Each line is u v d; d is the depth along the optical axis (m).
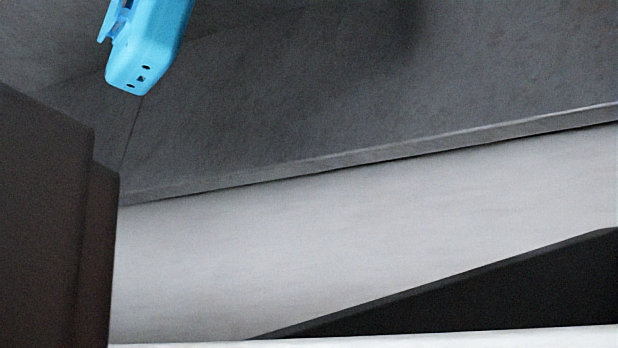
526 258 0.570
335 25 0.826
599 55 0.649
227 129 0.862
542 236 0.674
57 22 0.975
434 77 0.734
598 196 0.659
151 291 0.909
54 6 0.952
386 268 0.748
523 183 0.700
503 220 0.699
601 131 0.677
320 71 0.815
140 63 0.670
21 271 0.051
